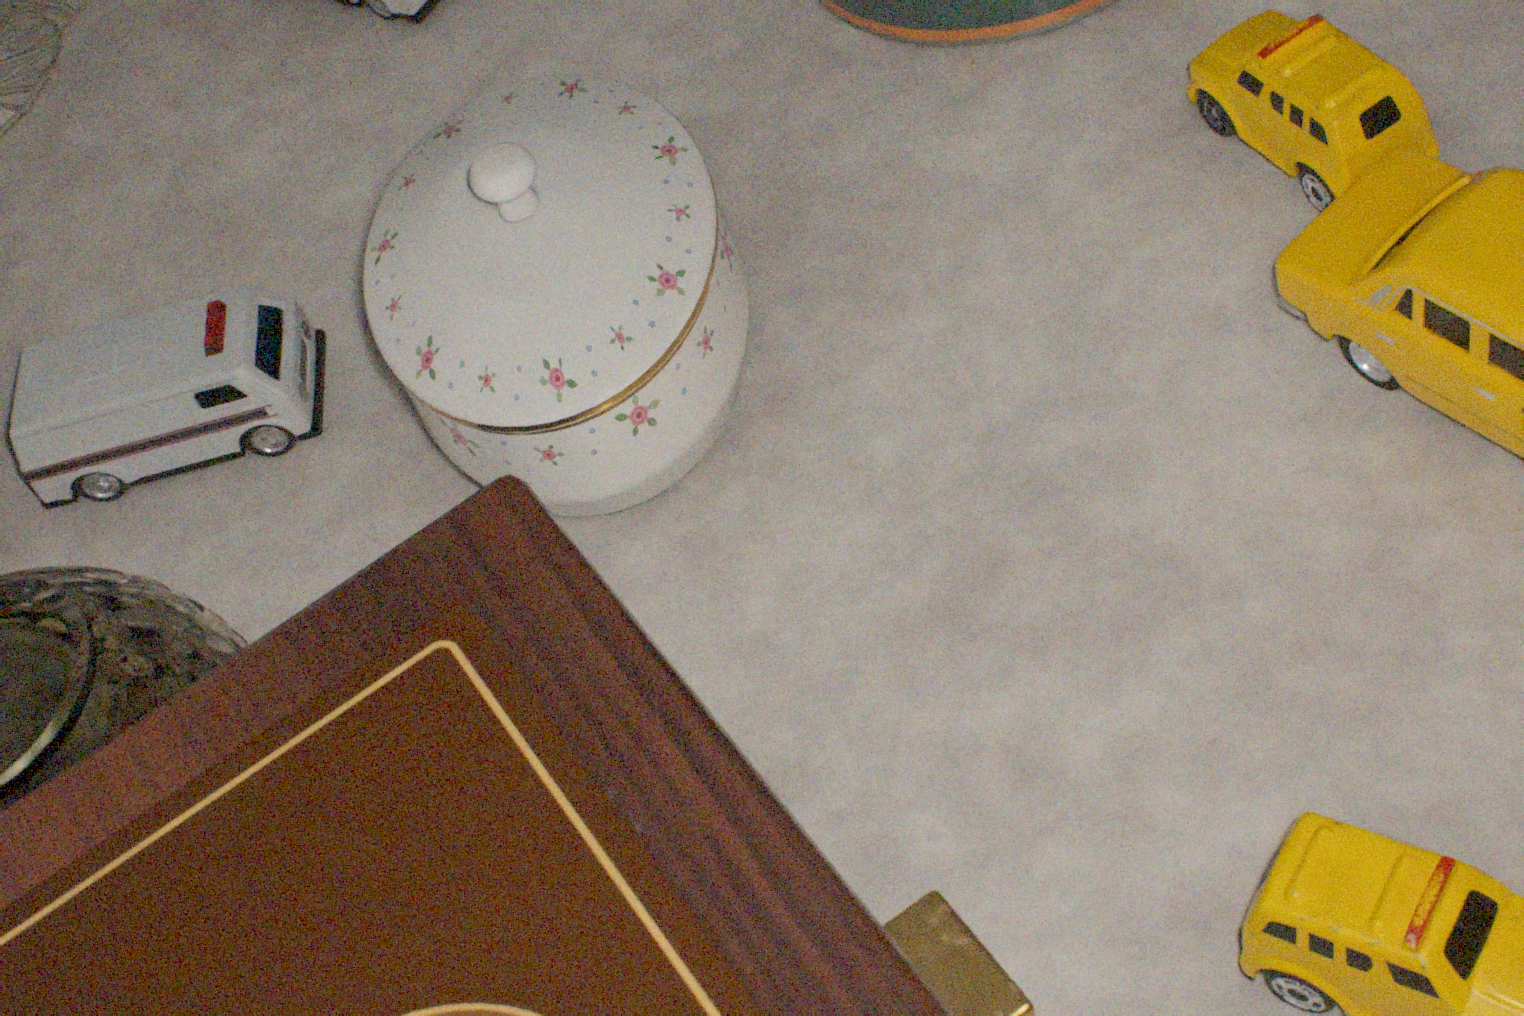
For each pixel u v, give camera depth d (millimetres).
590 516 469
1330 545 417
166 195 569
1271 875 354
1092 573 428
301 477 498
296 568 483
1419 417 428
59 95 606
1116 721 408
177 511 502
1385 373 431
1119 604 422
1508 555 406
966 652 425
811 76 530
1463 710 390
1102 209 481
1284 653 406
